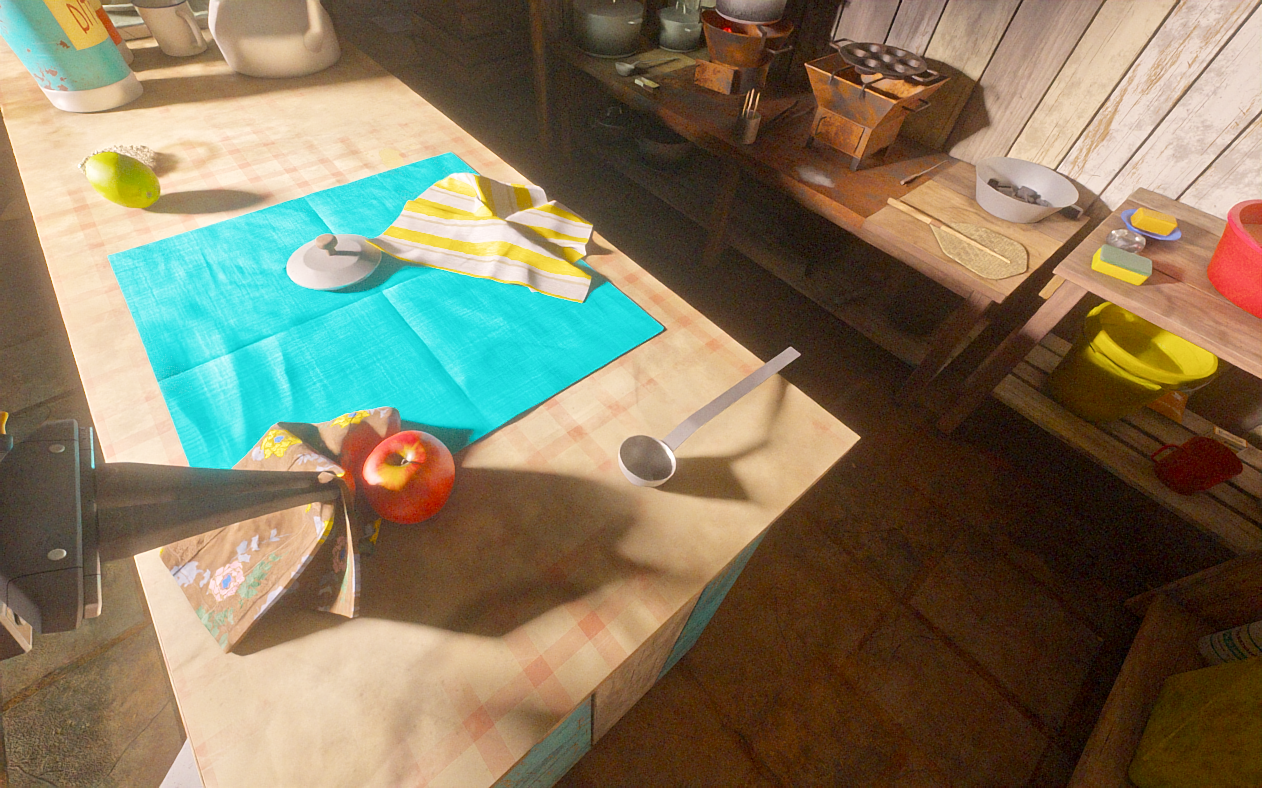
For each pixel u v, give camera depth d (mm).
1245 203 1104
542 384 502
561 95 2230
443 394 486
